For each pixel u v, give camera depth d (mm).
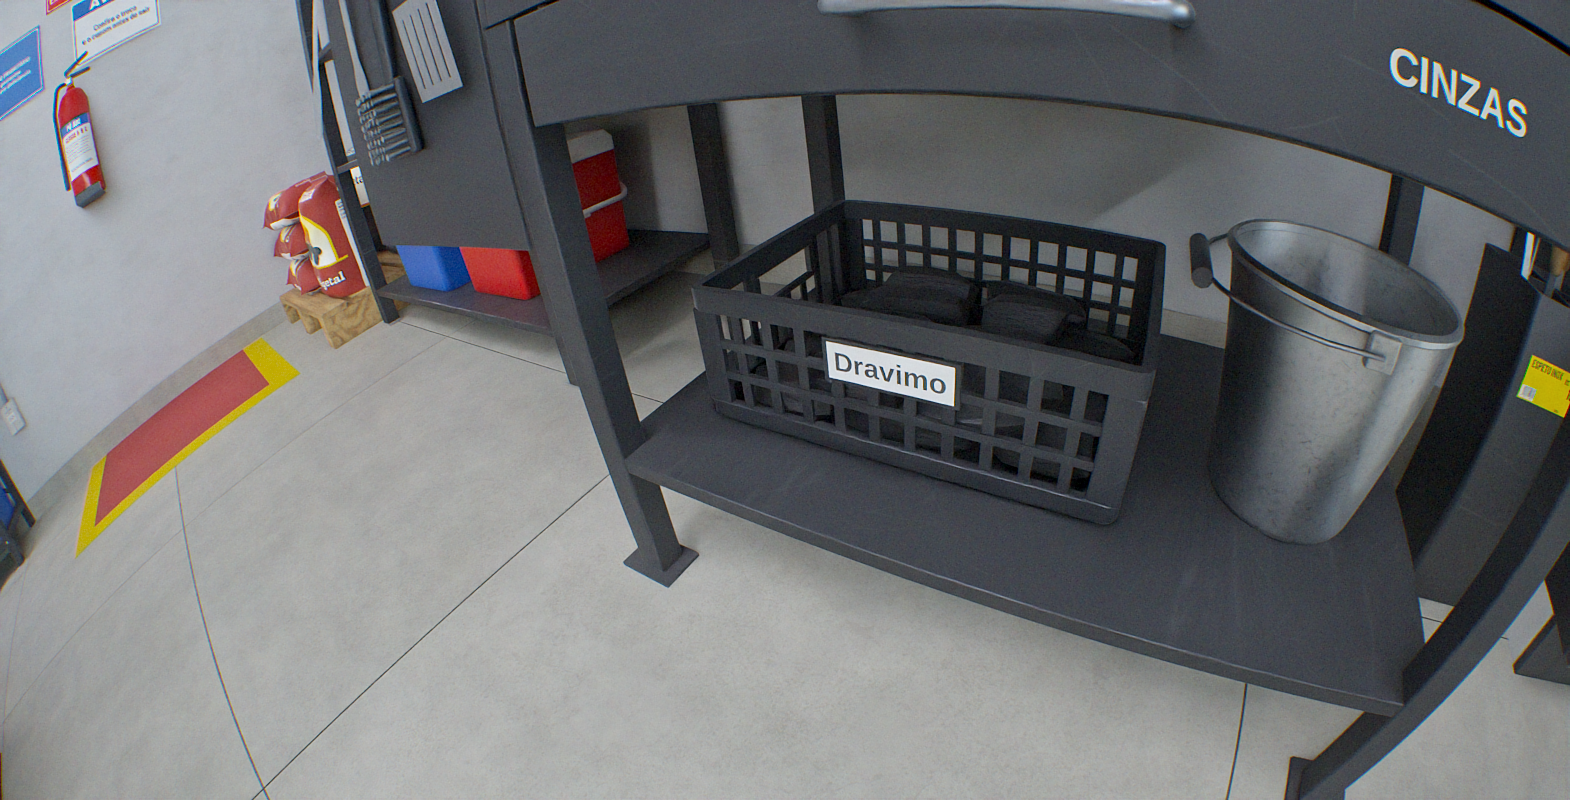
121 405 1329
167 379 1511
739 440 605
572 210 473
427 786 470
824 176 806
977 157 978
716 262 1363
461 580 717
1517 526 161
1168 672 496
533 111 379
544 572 721
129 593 685
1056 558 432
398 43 438
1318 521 361
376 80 493
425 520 825
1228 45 157
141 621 627
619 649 617
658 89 315
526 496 851
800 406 586
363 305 1571
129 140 1094
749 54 274
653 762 503
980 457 477
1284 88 152
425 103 463
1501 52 72
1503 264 294
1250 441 388
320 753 486
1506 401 296
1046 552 439
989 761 466
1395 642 279
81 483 1119
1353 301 389
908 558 455
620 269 1254
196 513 897
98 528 879
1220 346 888
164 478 1046
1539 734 203
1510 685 281
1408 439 667
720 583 684
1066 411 512
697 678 580
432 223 569
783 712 539
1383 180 564
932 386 463
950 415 472
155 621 632
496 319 1149
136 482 1053
